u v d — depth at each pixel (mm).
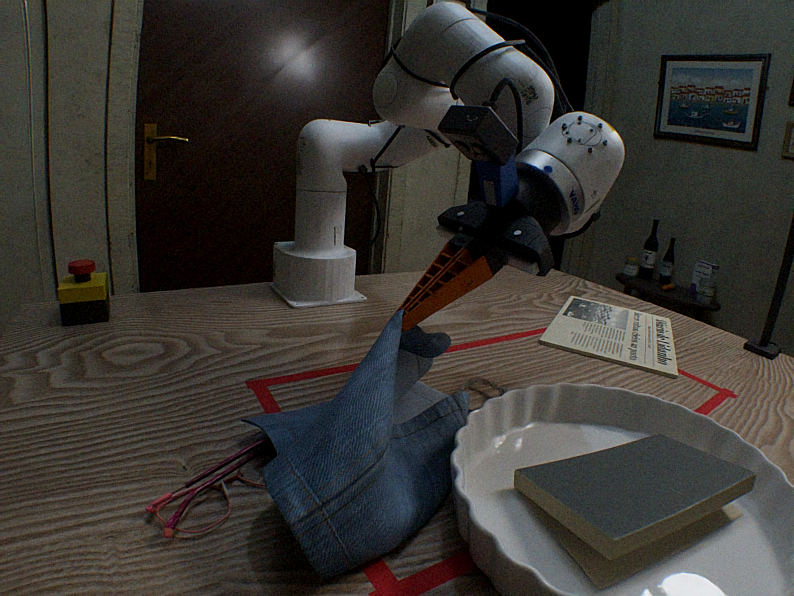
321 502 231
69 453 303
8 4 882
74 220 1139
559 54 5000
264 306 680
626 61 2142
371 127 710
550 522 288
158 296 676
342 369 508
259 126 1452
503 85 321
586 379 533
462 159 1825
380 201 1747
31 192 1053
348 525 234
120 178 1172
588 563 250
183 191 1383
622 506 260
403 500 284
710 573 235
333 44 1488
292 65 1439
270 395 437
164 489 291
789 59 1468
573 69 4859
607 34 2106
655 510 251
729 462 304
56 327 519
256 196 1526
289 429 341
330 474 242
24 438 305
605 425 418
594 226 2489
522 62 391
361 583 241
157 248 1391
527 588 213
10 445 292
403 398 456
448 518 301
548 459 363
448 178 1831
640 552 257
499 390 464
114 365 451
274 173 1535
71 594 192
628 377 545
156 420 370
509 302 814
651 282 2064
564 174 344
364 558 241
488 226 354
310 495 234
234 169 1454
